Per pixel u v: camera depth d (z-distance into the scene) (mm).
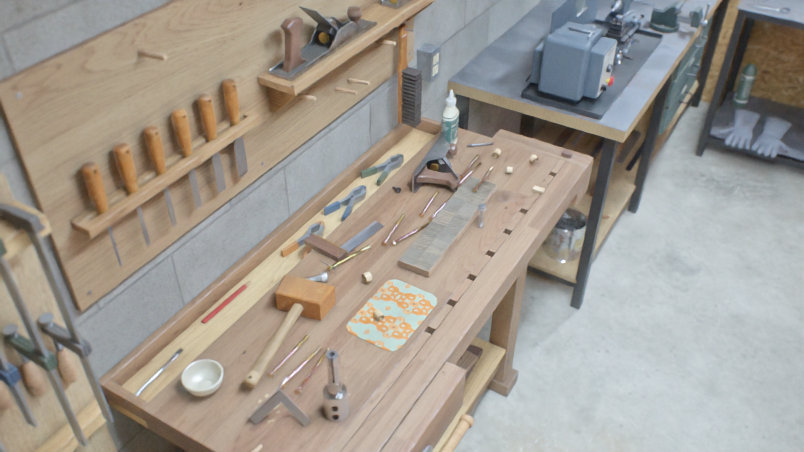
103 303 1544
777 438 2514
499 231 1999
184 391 1576
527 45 2875
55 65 1237
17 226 1196
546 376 2713
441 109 2690
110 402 1617
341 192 2203
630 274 3142
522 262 1950
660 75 2697
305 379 1590
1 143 1219
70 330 1340
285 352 1663
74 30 1267
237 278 1889
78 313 1493
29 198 1301
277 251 1995
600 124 2435
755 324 2924
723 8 3857
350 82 2056
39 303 1373
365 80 2123
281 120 1838
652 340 2854
